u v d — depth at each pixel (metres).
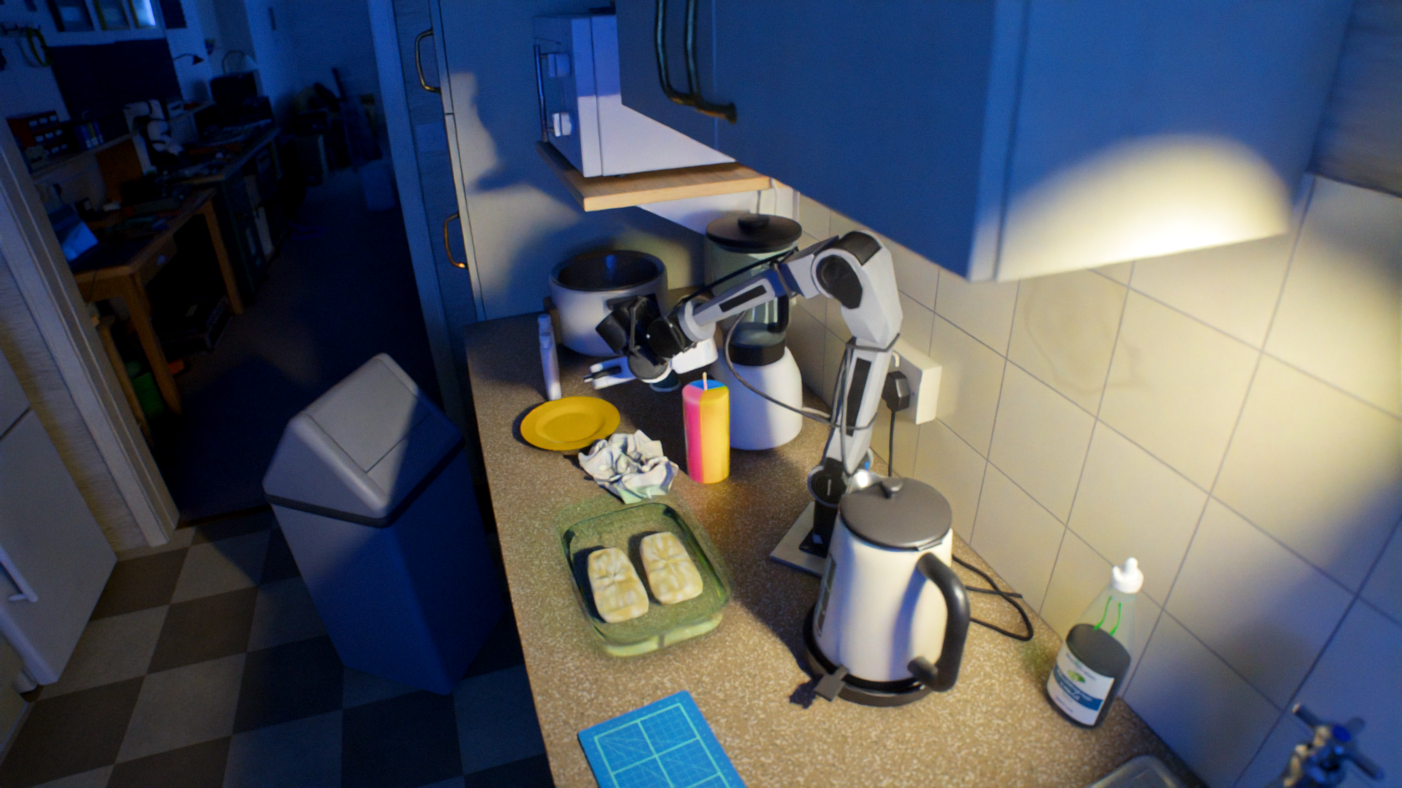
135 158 3.589
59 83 3.319
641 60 0.915
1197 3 0.379
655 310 1.076
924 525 0.722
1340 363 0.491
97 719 1.667
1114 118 0.393
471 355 1.558
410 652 1.735
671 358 0.999
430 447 1.676
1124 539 0.735
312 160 7.191
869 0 0.433
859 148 0.483
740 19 0.613
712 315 0.921
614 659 0.846
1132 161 0.413
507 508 1.099
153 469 2.300
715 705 0.788
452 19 1.403
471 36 1.433
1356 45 0.439
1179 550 0.667
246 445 2.860
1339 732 0.461
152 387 2.949
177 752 1.601
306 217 6.052
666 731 0.755
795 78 0.545
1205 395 0.613
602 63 1.110
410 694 1.813
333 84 10.381
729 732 0.757
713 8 0.665
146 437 2.788
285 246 5.320
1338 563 0.514
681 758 0.725
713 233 1.088
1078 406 0.769
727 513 1.088
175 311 3.796
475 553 1.891
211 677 1.814
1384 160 0.439
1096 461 0.757
